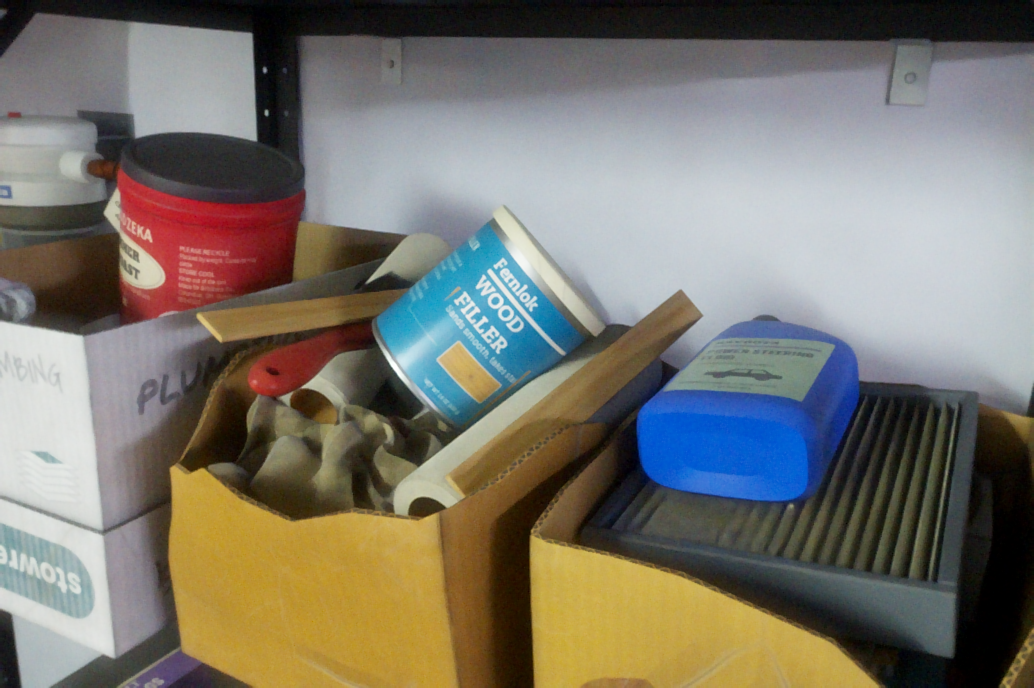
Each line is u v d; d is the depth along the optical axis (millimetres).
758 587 448
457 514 430
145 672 921
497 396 569
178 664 935
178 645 1070
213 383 651
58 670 1712
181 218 698
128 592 603
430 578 438
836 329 858
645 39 884
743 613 378
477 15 952
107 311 903
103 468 576
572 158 951
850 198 825
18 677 927
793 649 375
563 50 928
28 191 1156
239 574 530
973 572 546
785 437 476
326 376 623
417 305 563
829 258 846
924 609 410
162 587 631
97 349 557
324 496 515
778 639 376
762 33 817
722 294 905
